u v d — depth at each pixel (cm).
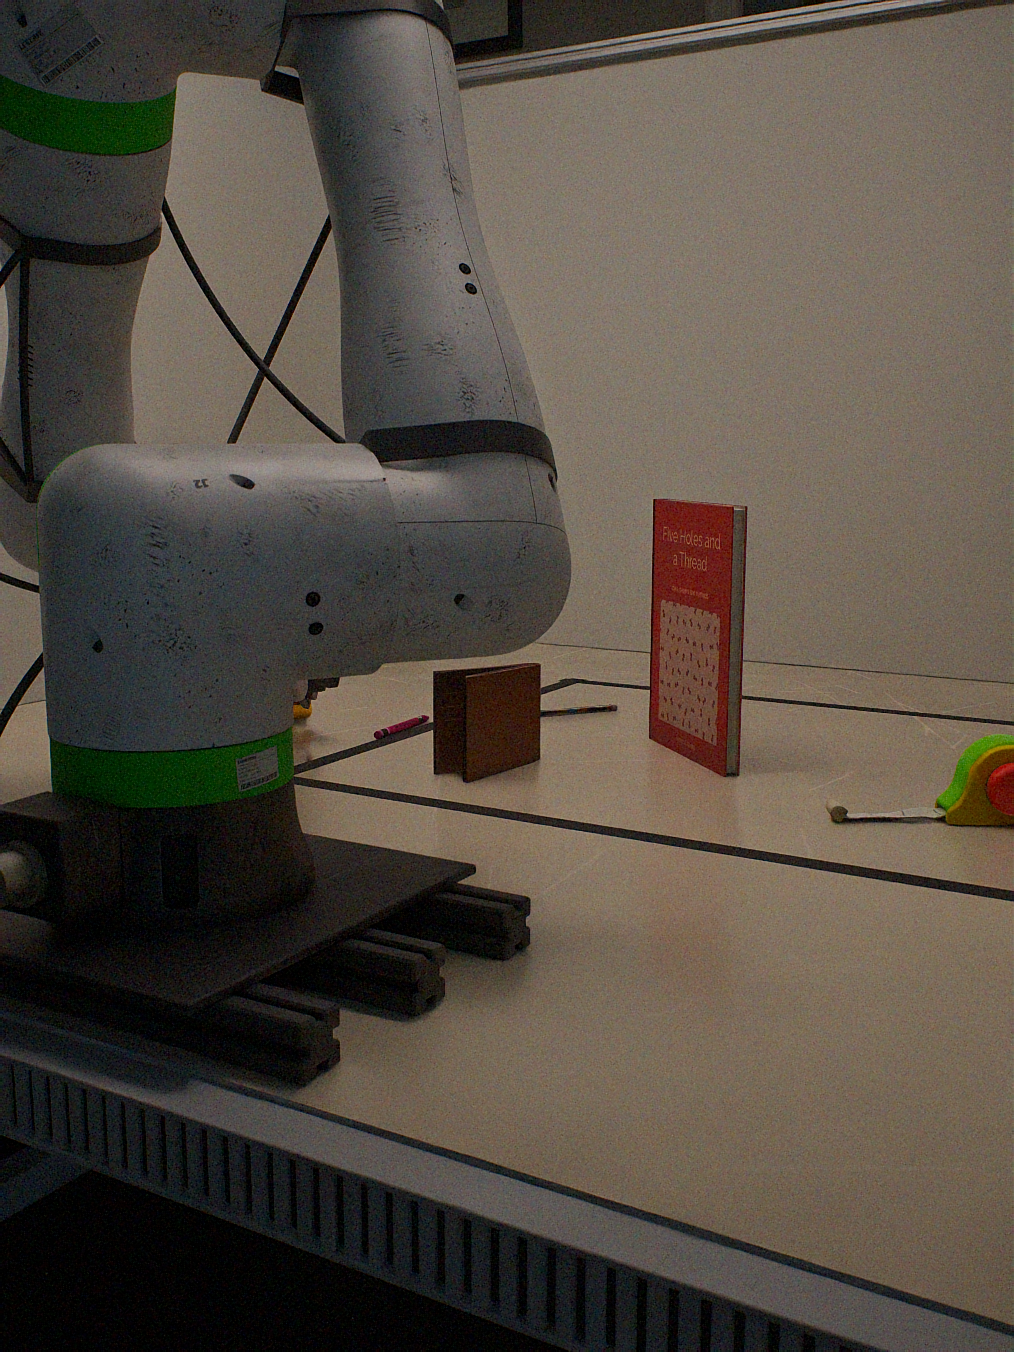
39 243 92.4
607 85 184.3
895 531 173.1
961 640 170.9
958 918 85.5
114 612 70.9
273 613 73.5
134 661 71.2
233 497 72.6
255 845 75.3
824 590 179.0
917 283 167.4
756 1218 52.5
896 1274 49.0
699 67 177.4
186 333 172.0
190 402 173.7
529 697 125.5
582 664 183.2
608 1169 56.1
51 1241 180.1
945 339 166.7
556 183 190.2
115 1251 177.9
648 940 81.8
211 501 72.1
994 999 73.1
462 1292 54.7
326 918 74.9
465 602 79.1
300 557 73.3
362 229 85.6
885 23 165.0
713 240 179.8
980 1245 50.7
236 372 180.3
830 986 74.9
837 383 174.2
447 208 85.8
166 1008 64.2
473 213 87.9
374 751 131.8
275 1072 63.9
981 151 161.5
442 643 80.4
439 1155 57.9
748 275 178.1
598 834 103.9
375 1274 56.6
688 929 83.6
